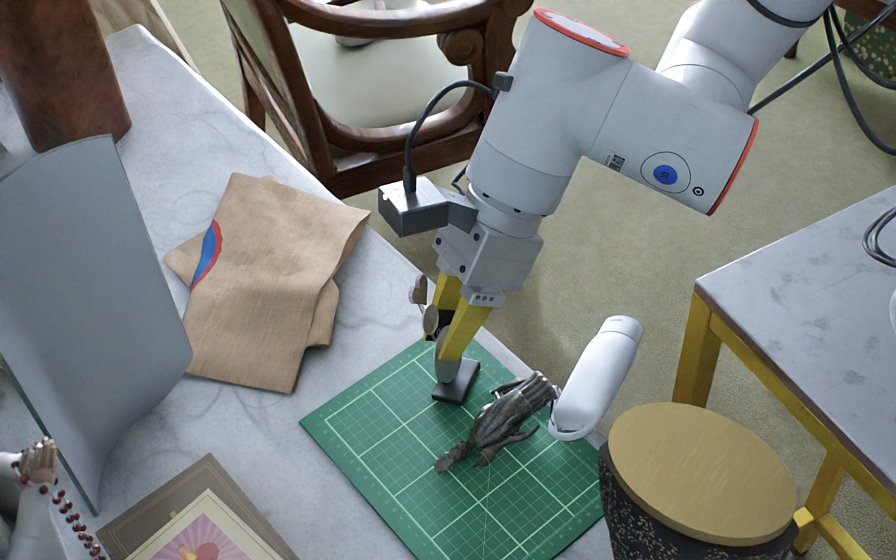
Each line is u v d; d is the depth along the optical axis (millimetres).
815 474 1707
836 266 920
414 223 725
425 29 1631
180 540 735
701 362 974
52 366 743
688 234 2125
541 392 812
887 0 2193
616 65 710
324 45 1961
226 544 731
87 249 734
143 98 1200
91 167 692
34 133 1108
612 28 2682
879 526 1634
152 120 1168
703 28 747
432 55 1923
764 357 861
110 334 795
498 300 795
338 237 980
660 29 2666
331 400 869
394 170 1817
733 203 2184
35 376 716
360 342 916
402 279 969
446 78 1872
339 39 1931
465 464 816
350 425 849
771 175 2241
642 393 1844
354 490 808
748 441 576
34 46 996
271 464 830
